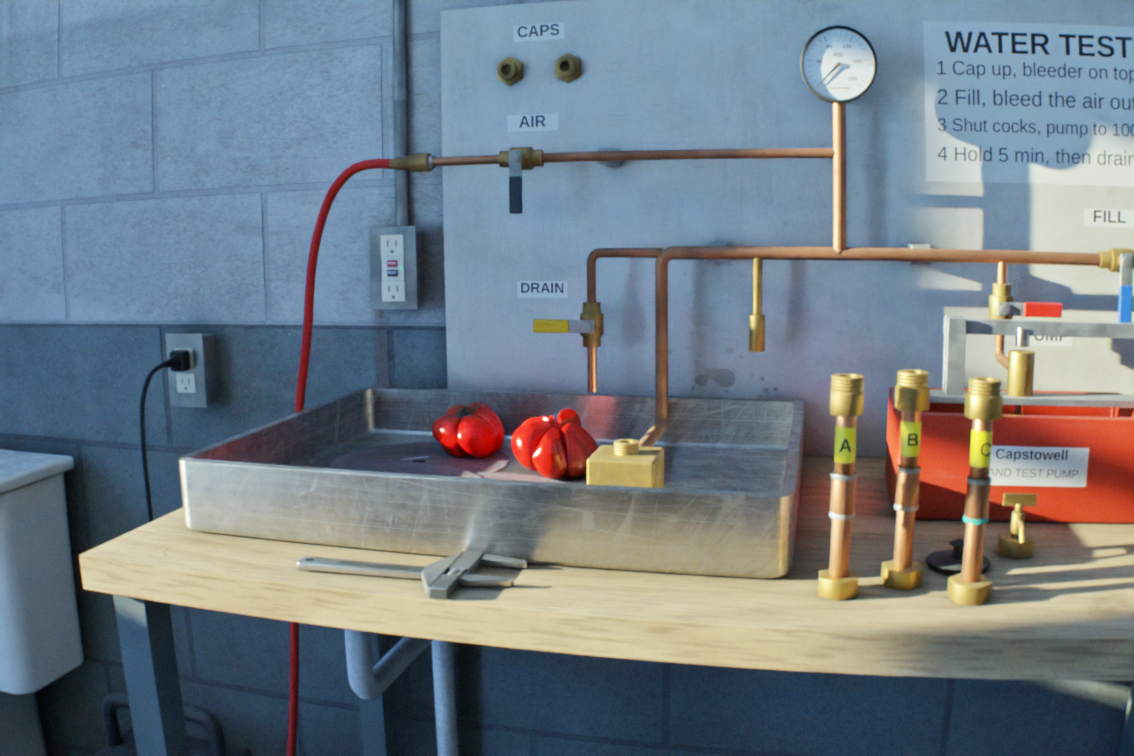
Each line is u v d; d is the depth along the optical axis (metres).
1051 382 1.199
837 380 0.776
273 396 1.521
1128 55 1.114
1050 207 1.170
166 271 1.542
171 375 1.515
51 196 1.586
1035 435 0.954
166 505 1.607
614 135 1.302
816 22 1.213
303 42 1.427
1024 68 1.153
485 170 1.354
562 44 1.301
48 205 1.592
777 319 1.281
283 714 1.608
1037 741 1.291
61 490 1.603
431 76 1.384
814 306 1.266
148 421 1.592
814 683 1.365
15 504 1.492
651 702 1.432
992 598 0.777
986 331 1.028
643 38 1.273
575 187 1.325
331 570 0.876
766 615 0.770
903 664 0.723
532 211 1.345
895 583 0.810
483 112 1.343
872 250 1.180
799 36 1.221
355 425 1.374
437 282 1.425
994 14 1.153
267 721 1.619
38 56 1.558
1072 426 0.942
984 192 1.190
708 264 1.294
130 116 1.523
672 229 1.300
